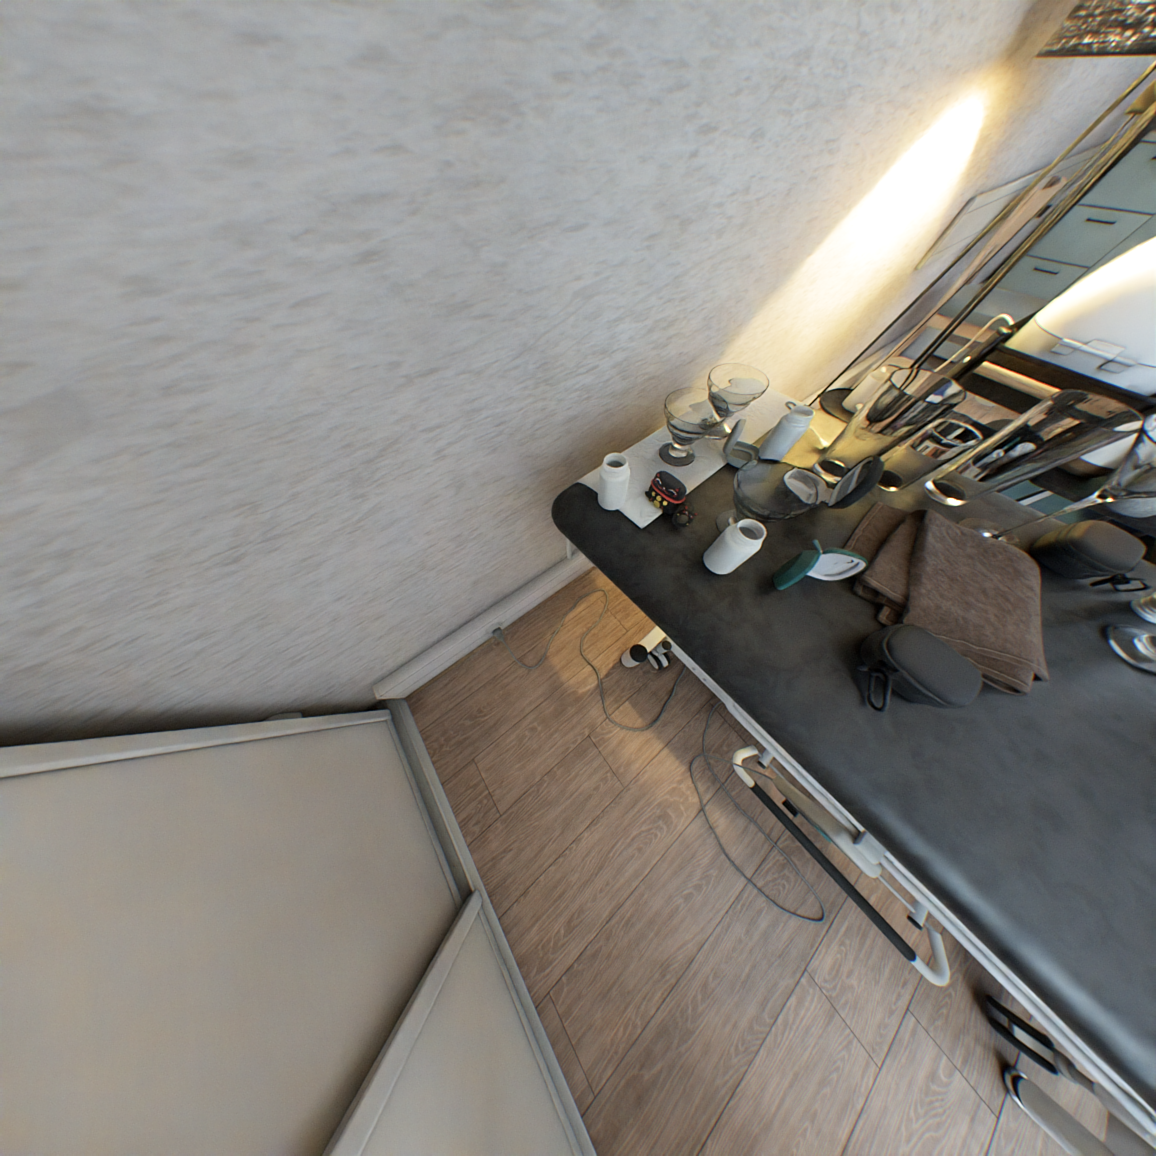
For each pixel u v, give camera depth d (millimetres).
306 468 339
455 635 919
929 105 535
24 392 201
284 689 610
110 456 244
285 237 220
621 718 929
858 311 1079
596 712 939
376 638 683
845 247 708
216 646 436
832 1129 568
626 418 662
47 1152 228
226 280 217
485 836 791
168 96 164
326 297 254
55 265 177
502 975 652
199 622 394
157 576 326
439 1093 429
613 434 676
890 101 474
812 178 490
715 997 650
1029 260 2051
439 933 624
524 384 436
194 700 485
